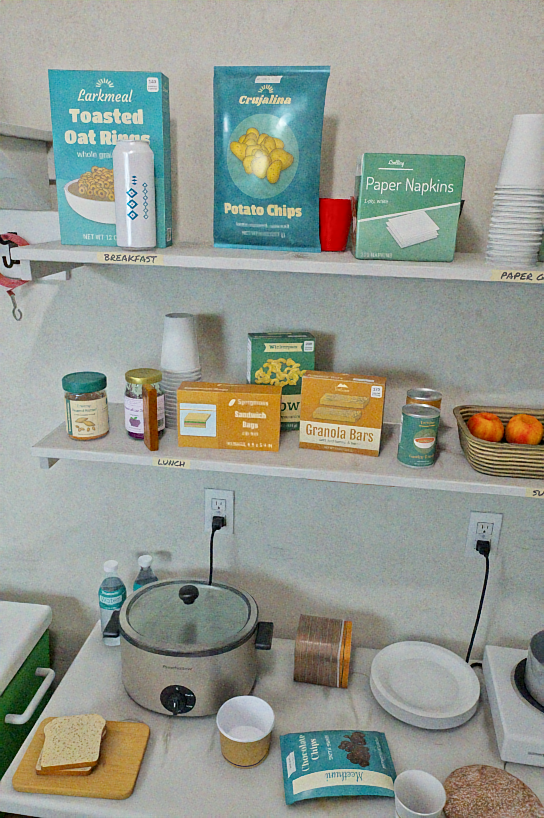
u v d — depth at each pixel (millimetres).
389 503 1442
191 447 1216
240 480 1472
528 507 1402
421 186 1022
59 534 1586
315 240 1136
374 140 1205
